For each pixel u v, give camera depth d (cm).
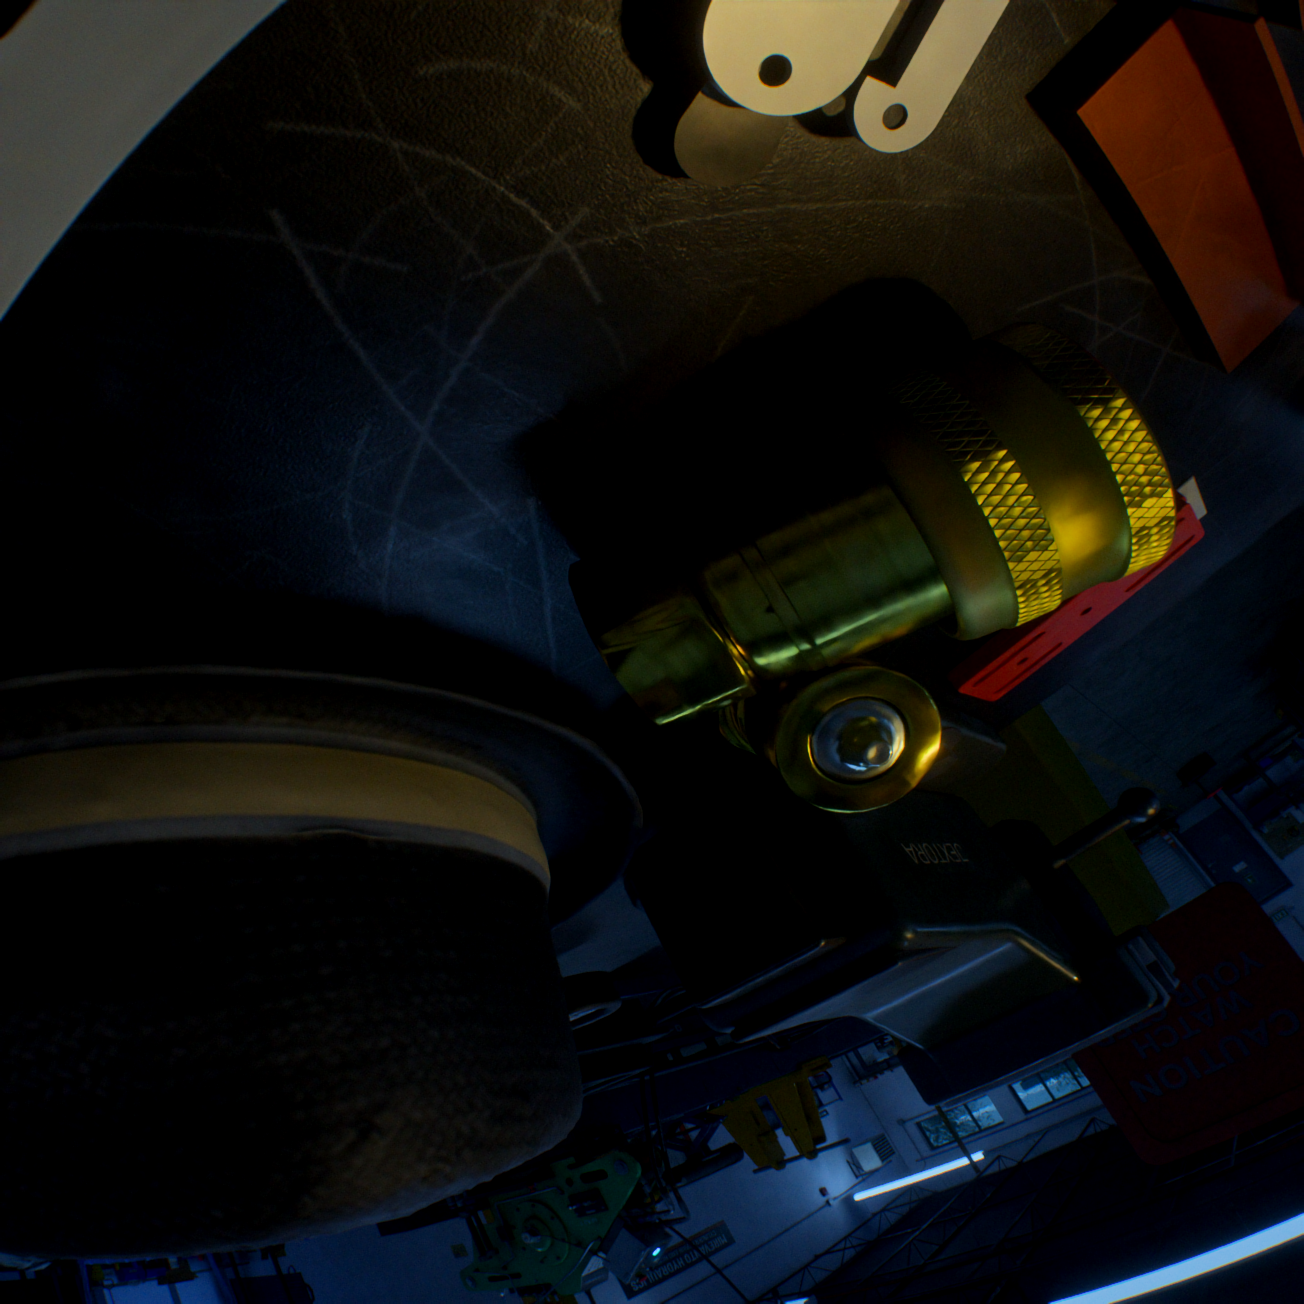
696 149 10.0
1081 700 345.4
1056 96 11.1
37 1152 10.9
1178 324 17.9
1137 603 32.7
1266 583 329.8
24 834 13.1
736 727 20.0
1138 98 10.8
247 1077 12.8
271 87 7.7
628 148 10.2
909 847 28.0
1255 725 706.7
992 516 12.4
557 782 24.6
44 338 9.0
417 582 16.0
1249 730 714.0
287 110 8.0
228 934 14.0
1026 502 12.3
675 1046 341.6
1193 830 1135.3
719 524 14.6
